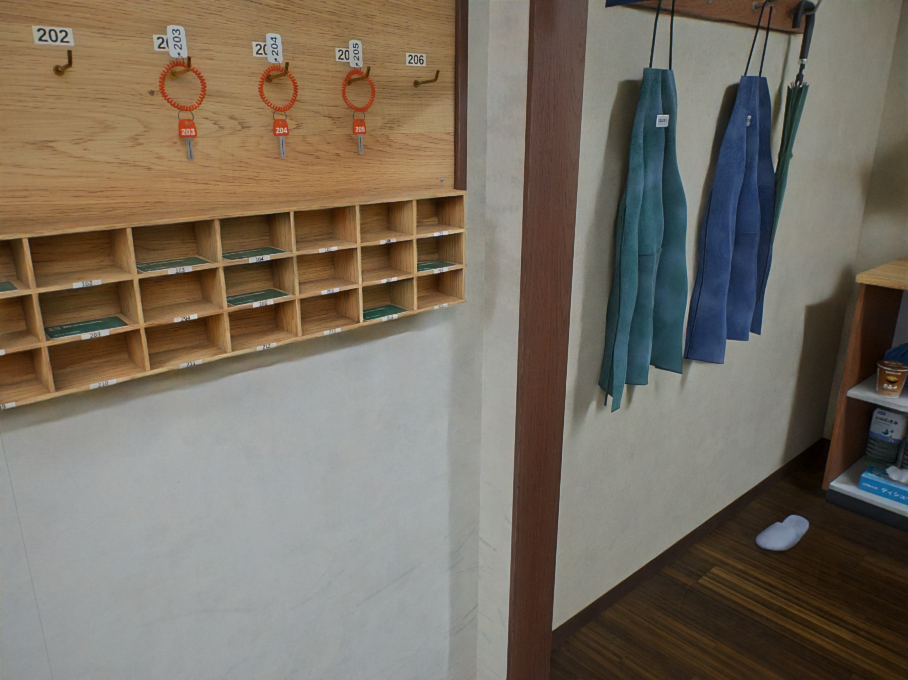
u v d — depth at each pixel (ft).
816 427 9.350
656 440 6.455
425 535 4.631
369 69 3.275
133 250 2.736
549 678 5.751
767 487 8.613
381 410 4.117
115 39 2.703
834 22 6.912
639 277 5.246
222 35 2.968
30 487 2.916
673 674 5.798
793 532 7.504
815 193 7.561
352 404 3.961
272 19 3.096
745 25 5.820
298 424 3.746
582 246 5.038
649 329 5.313
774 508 8.241
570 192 4.229
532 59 3.772
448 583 4.909
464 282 3.986
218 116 3.036
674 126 5.105
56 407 2.912
